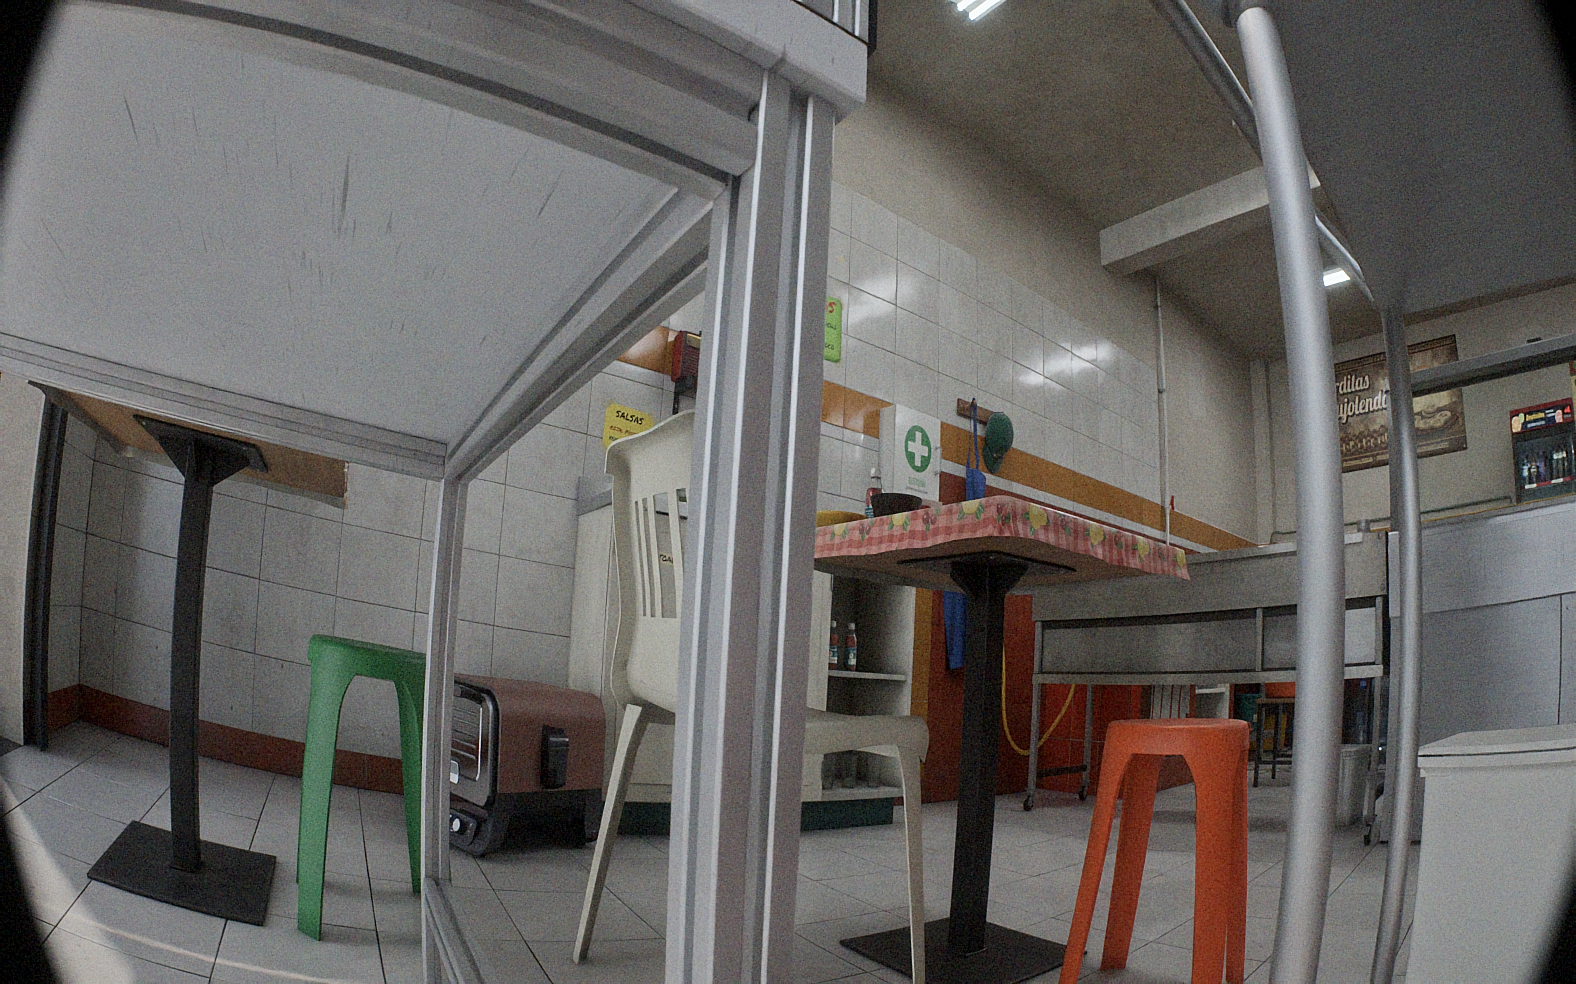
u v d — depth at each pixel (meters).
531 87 0.260
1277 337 6.181
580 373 0.563
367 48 0.235
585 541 2.763
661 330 3.148
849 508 3.623
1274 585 2.608
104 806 1.135
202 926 0.915
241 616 2.089
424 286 0.533
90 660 1.684
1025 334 4.517
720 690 0.277
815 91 0.327
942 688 3.868
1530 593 1.620
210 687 1.988
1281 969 0.247
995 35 3.598
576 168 0.392
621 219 0.442
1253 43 0.307
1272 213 0.302
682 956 0.281
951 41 3.694
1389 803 2.037
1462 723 1.822
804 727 0.295
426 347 0.657
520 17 0.258
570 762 2.182
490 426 0.727
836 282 3.702
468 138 0.362
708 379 0.316
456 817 1.971
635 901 1.810
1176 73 3.540
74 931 0.633
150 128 0.301
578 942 1.365
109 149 0.306
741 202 0.312
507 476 2.728
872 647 3.453
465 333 0.622
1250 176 4.116
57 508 1.432
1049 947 1.593
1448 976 0.646
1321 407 0.274
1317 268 0.283
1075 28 3.432
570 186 0.409
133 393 0.724
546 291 0.540
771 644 0.297
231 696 2.034
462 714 2.013
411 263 0.497
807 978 1.440
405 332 0.623
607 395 2.988
